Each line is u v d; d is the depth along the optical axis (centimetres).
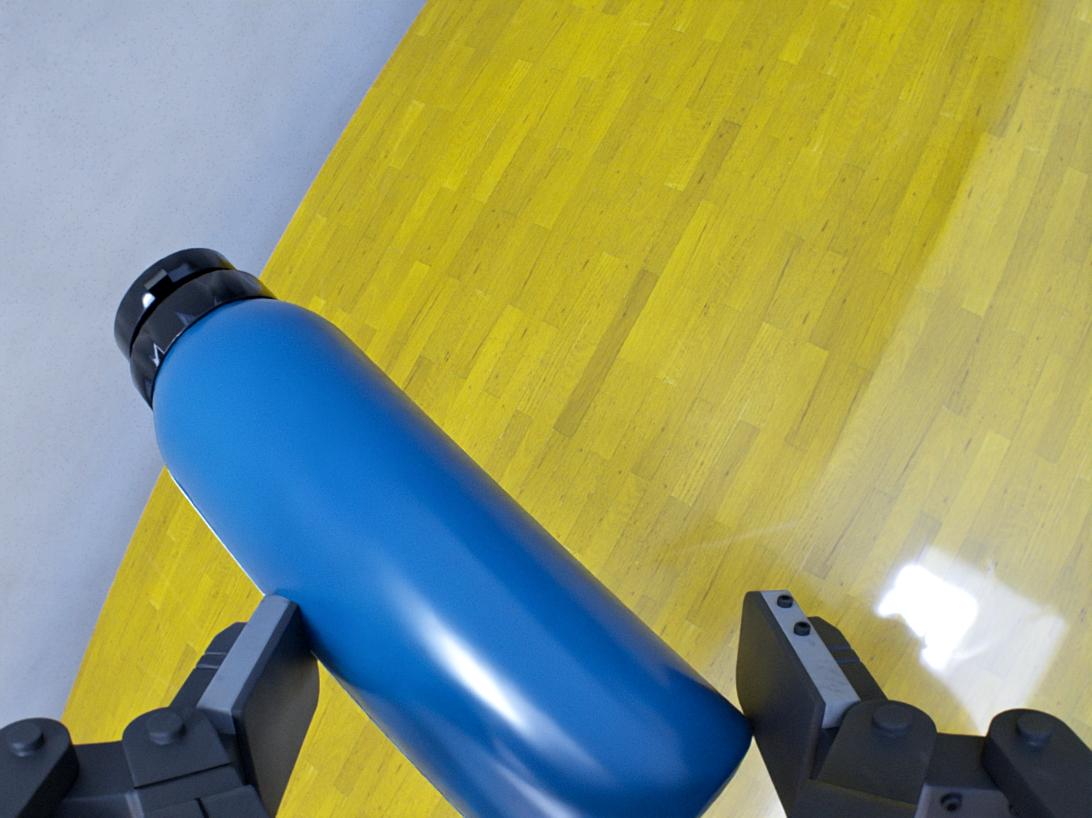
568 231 46.0
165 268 15.1
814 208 40.6
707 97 44.4
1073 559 32.2
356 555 12.1
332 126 60.0
